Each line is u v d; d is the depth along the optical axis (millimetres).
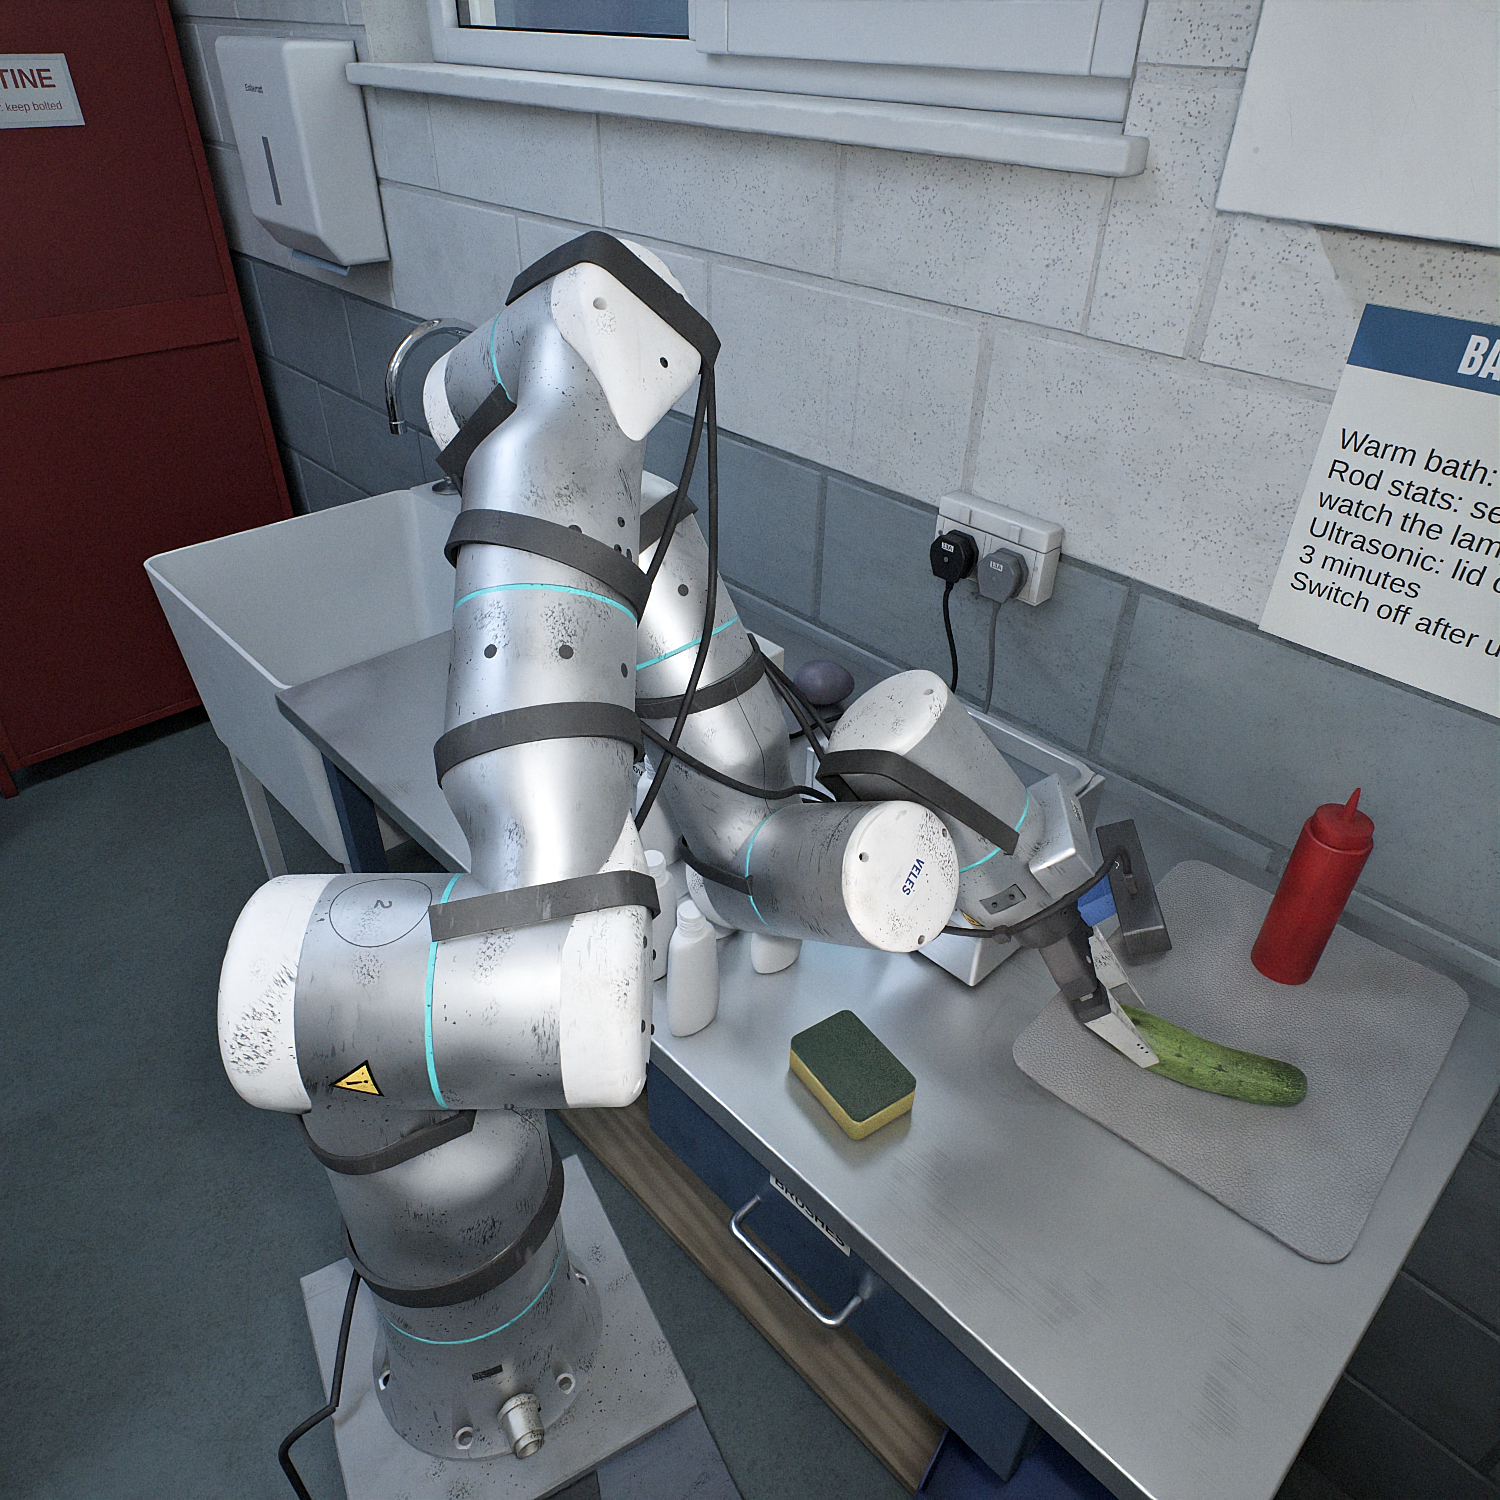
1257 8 839
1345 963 1005
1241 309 934
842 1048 877
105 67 2109
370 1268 615
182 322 2388
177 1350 1542
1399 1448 1316
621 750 568
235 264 2502
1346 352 887
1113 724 1204
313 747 1482
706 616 717
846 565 1416
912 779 699
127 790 2624
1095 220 996
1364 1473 1376
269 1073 498
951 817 727
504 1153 585
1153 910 759
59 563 2431
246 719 1655
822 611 1486
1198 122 901
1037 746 1001
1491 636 888
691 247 1399
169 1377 1511
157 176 2246
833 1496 1406
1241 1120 859
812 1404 1498
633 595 593
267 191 1935
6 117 2035
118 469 2433
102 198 2196
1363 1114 866
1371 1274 760
